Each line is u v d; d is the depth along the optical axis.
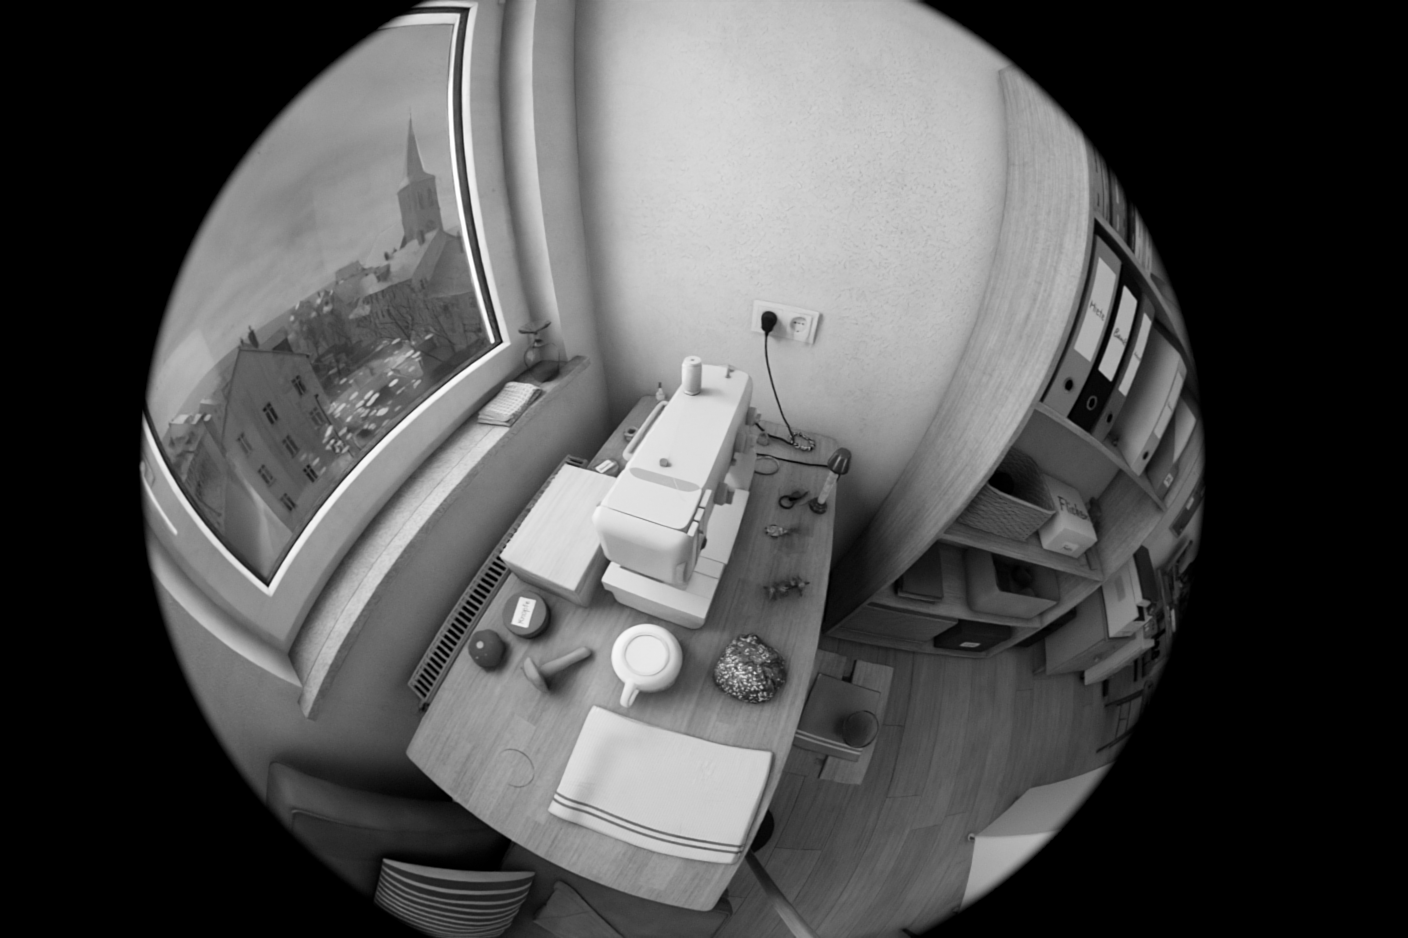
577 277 0.738
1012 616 0.648
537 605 0.509
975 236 0.354
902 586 0.787
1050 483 0.492
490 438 0.614
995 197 0.259
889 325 0.597
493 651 0.440
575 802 0.288
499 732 0.366
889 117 0.262
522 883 0.222
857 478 0.931
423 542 0.510
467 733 0.353
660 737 0.381
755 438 0.577
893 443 0.796
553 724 0.390
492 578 0.639
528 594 0.522
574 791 0.302
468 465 0.560
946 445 0.584
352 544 0.418
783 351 0.758
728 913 0.207
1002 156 0.170
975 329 0.470
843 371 0.727
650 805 0.299
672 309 0.787
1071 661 0.468
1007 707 0.662
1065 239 0.124
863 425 0.803
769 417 0.912
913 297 0.526
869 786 0.651
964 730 0.684
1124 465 0.187
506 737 0.362
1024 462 0.544
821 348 0.711
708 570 0.493
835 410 0.810
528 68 0.250
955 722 0.729
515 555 0.516
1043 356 0.254
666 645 0.425
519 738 0.365
